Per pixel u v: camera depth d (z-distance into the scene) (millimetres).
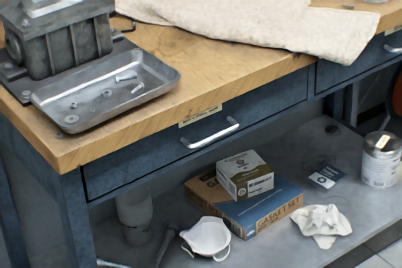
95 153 1285
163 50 1504
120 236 2075
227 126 1495
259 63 1445
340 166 2272
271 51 1480
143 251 2023
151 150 1403
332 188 2192
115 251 2028
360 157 2302
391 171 2143
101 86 1382
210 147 1502
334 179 2215
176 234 2070
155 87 1370
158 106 1344
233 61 1456
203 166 2305
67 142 1270
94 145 1276
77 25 1406
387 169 2134
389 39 1680
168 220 2117
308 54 1493
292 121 2460
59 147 1260
